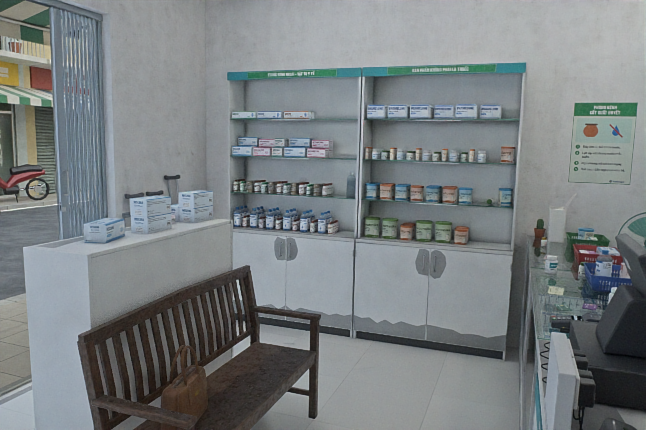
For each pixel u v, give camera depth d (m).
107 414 1.980
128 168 4.036
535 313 2.128
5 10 4.520
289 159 4.699
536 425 1.691
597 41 3.768
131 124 4.033
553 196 4.002
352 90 4.419
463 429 2.968
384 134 4.370
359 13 4.349
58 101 3.473
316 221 4.524
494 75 4.013
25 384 3.394
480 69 3.777
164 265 2.452
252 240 4.550
